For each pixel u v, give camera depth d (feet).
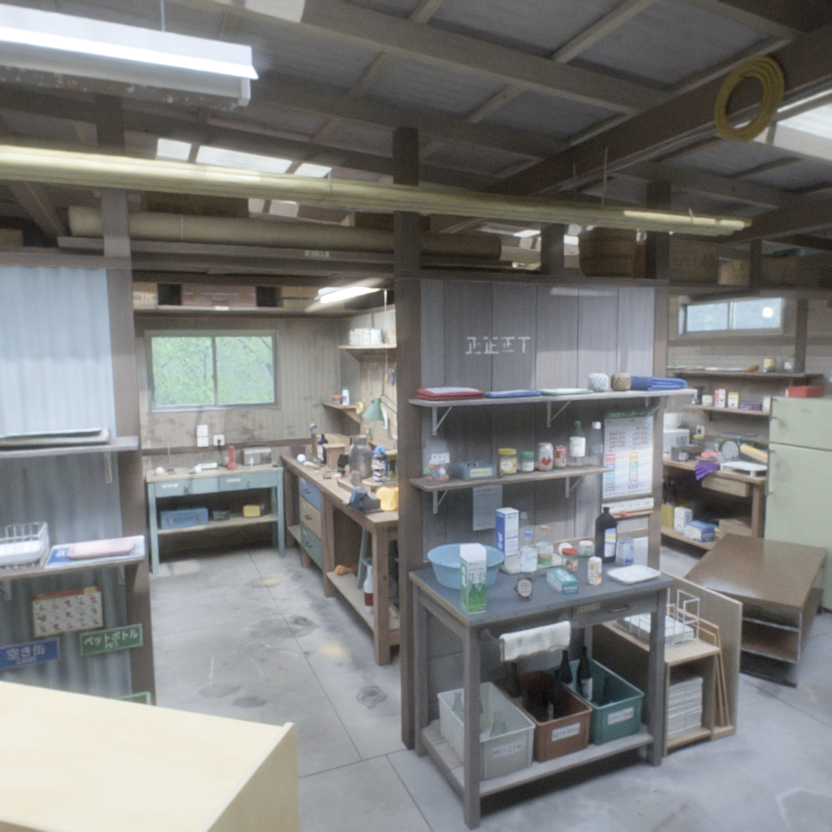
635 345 10.262
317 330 19.175
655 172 10.323
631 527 10.588
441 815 8.015
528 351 9.480
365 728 9.877
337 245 8.699
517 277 9.268
